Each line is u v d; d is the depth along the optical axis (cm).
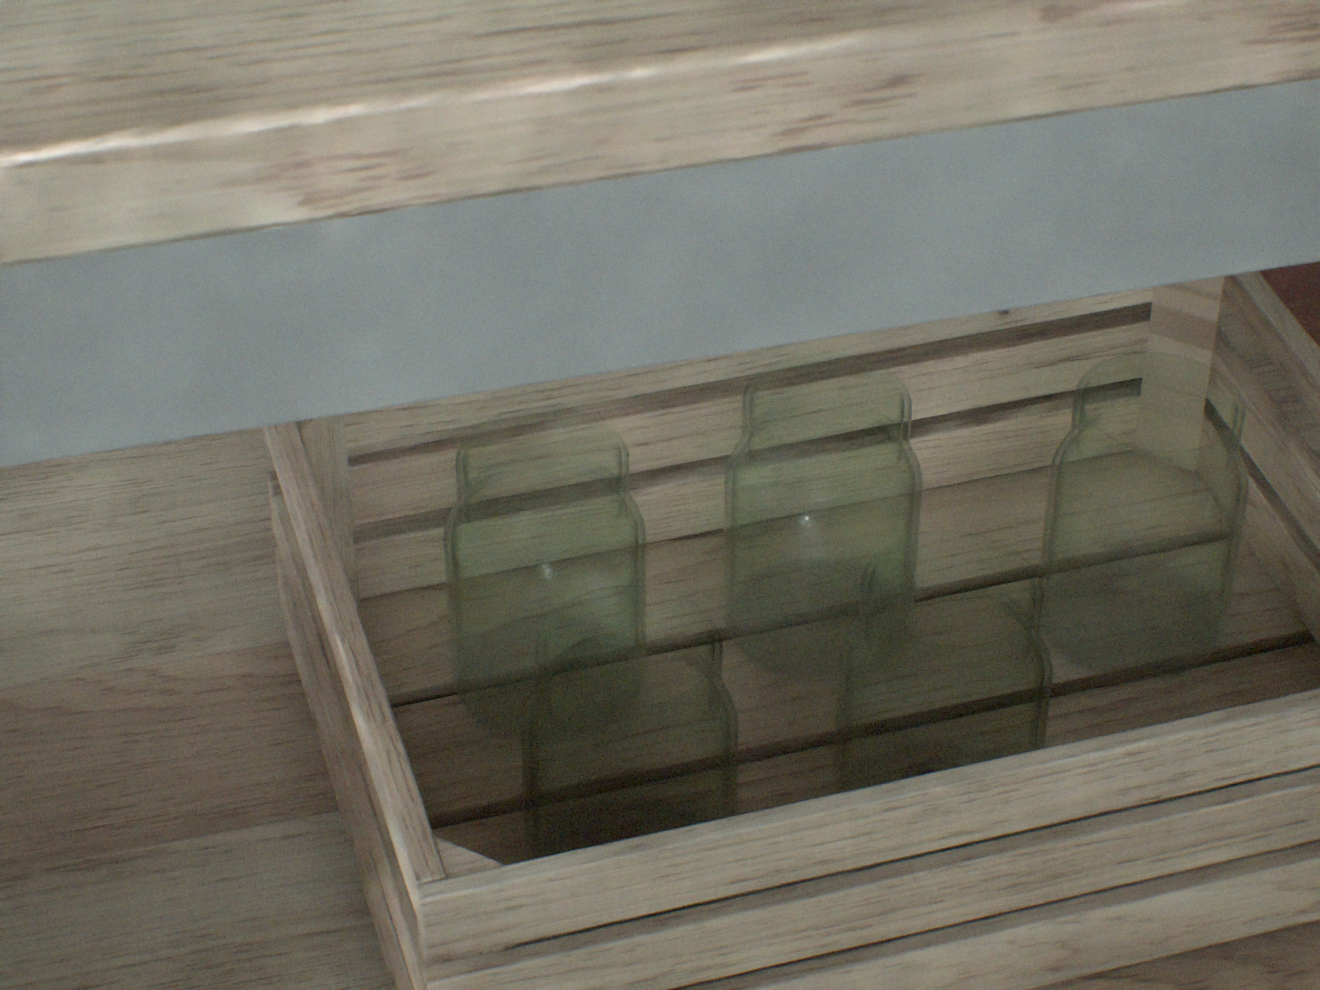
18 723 125.0
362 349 64.3
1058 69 58.2
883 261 66.6
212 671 127.5
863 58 56.9
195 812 120.9
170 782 122.2
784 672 125.6
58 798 121.5
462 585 124.2
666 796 120.1
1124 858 109.4
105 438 64.0
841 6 57.4
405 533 127.9
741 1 57.6
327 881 117.9
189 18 57.0
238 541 134.3
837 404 125.1
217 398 64.1
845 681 115.3
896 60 57.1
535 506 129.3
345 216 56.1
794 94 57.0
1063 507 134.6
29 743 124.0
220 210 55.2
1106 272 68.5
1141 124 66.0
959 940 109.7
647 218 64.1
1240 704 124.4
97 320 62.1
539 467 127.7
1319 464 126.0
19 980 113.8
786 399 129.4
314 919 116.3
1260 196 68.2
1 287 60.9
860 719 123.7
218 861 118.8
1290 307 182.9
